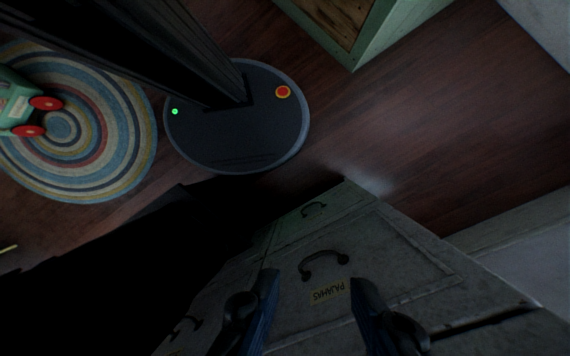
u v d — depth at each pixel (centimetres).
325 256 31.6
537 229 59.3
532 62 60.2
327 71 68.6
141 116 81.9
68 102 85.0
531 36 58.8
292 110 48.6
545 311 12.1
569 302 42.9
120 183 91.0
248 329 5.8
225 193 62.0
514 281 51.9
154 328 23.2
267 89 48.3
